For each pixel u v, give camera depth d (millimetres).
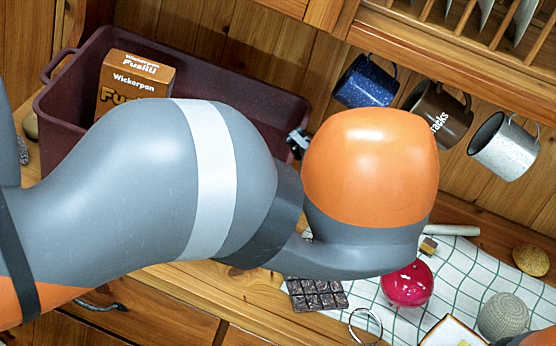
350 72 1289
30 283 534
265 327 1257
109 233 559
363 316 1319
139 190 567
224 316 1274
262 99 1420
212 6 1536
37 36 1718
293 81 1581
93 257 557
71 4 1637
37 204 550
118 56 1339
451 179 1601
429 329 1339
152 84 1324
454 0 1276
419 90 1267
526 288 1478
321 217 714
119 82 1333
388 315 1337
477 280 1459
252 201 611
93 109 1473
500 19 1271
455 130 1211
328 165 687
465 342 1301
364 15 1159
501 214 1614
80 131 1184
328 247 723
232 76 1407
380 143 668
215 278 1295
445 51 1145
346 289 1354
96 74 1428
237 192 602
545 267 1496
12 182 536
